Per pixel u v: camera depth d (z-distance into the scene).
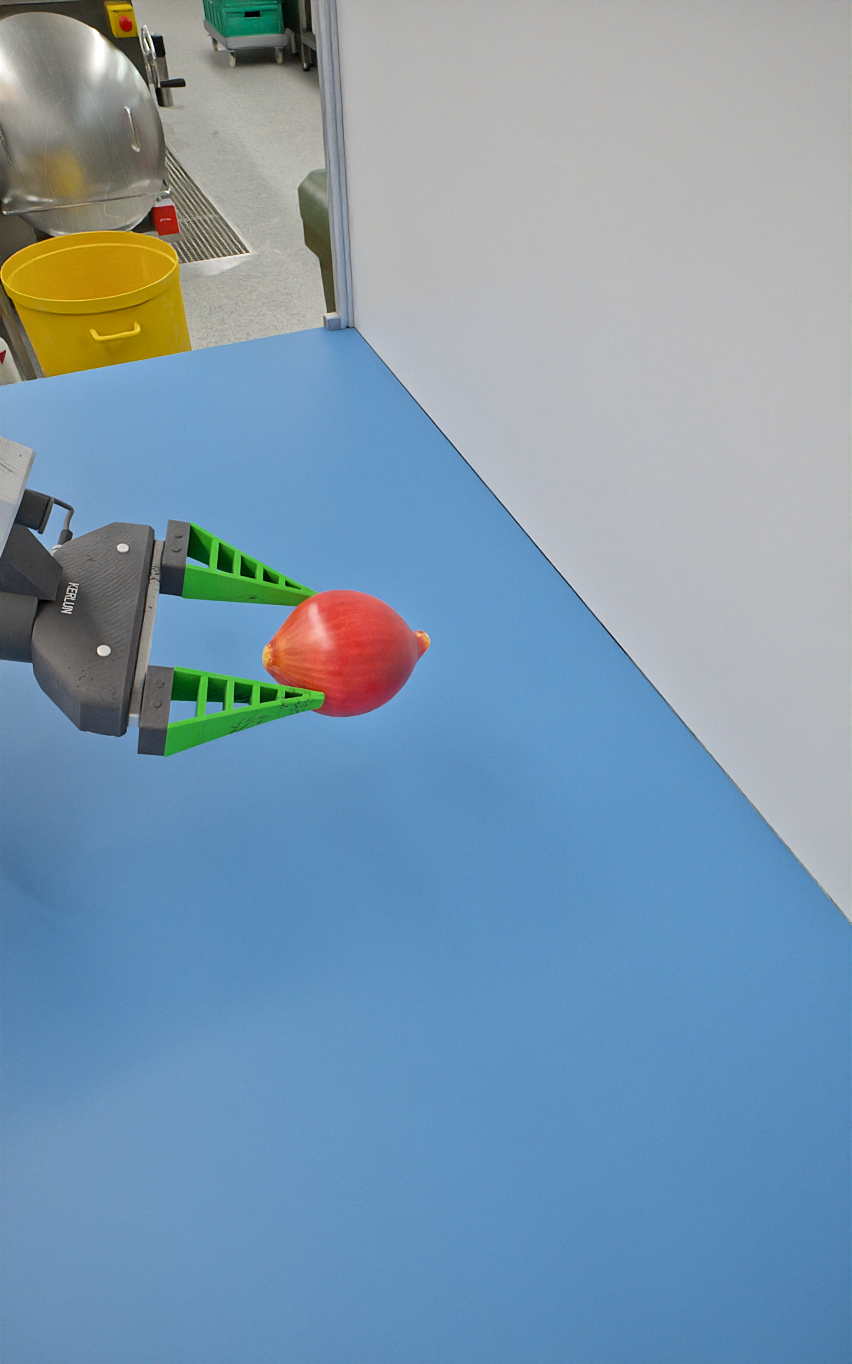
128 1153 0.447
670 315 0.524
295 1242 0.422
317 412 0.964
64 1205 0.430
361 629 0.403
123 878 0.557
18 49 2.380
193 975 0.513
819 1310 0.407
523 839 0.583
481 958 0.524
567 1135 0.457
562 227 0.603
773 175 0.420
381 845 0.578
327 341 1.084
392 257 0.916
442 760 0.629
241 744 0.635
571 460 0.694
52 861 0.565
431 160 0.759
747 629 0.550
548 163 0.594
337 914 0.543
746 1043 0.492
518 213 0.651
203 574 0.419
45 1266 0.413
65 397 0.976
